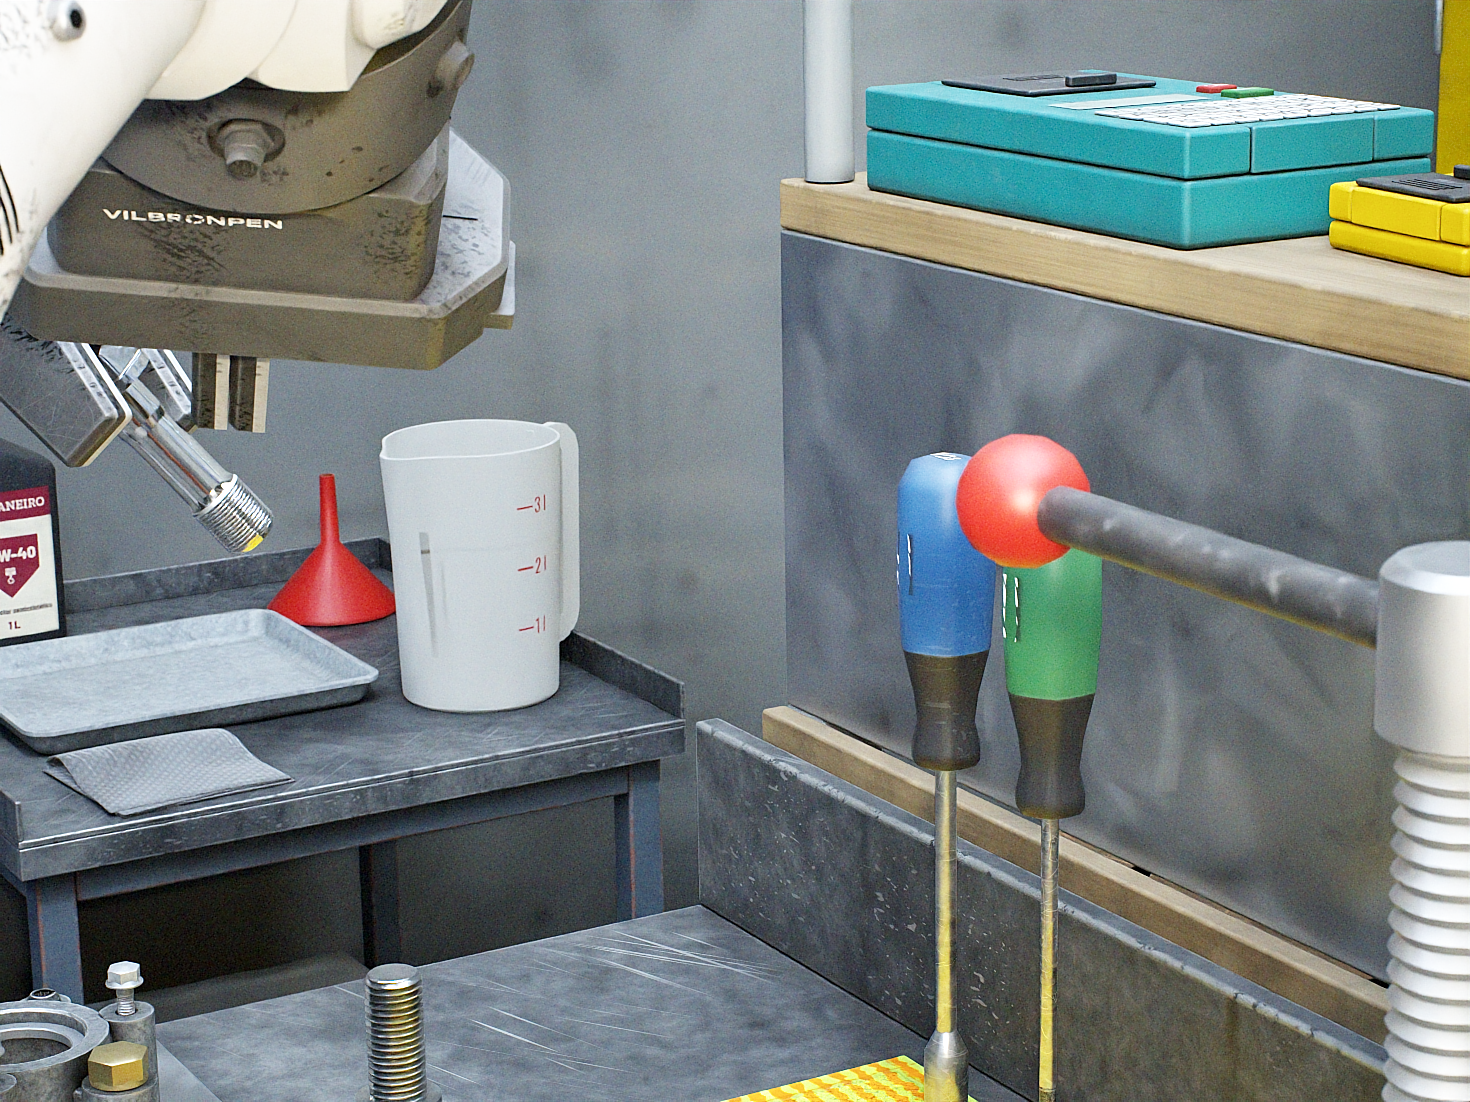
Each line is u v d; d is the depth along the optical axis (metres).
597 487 3.322
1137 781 1.102
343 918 3.275
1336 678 1.000
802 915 1.234
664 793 3.444
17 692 2.616
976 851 1.130
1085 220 1.098
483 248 0.716
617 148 3.251
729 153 3.319
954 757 1.013
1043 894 0.982
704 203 3.316
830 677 1.276
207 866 2.348
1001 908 1.108
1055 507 0.537
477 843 3.338
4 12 0.446
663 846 3.458
